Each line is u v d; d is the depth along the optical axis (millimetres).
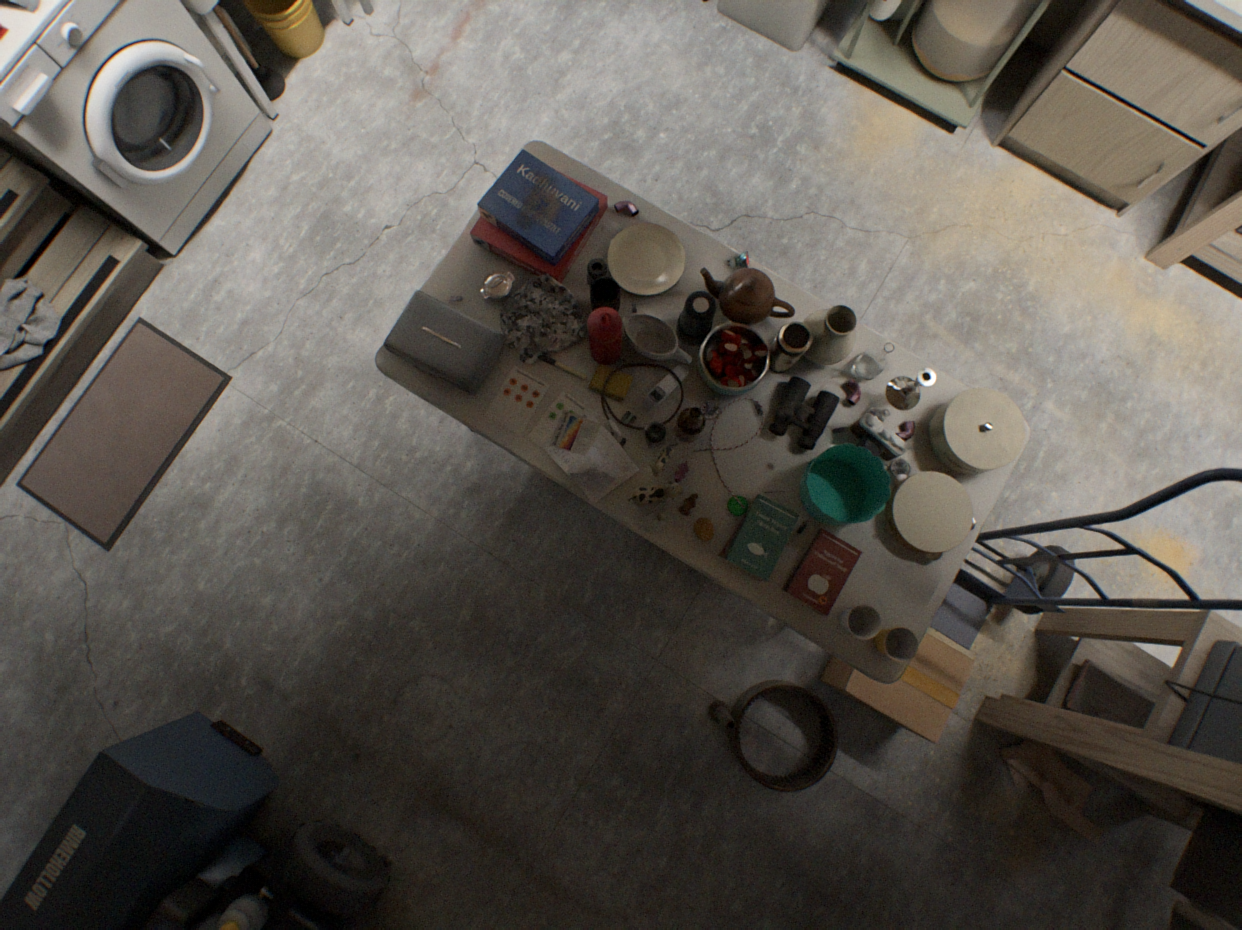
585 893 2275
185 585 2440
